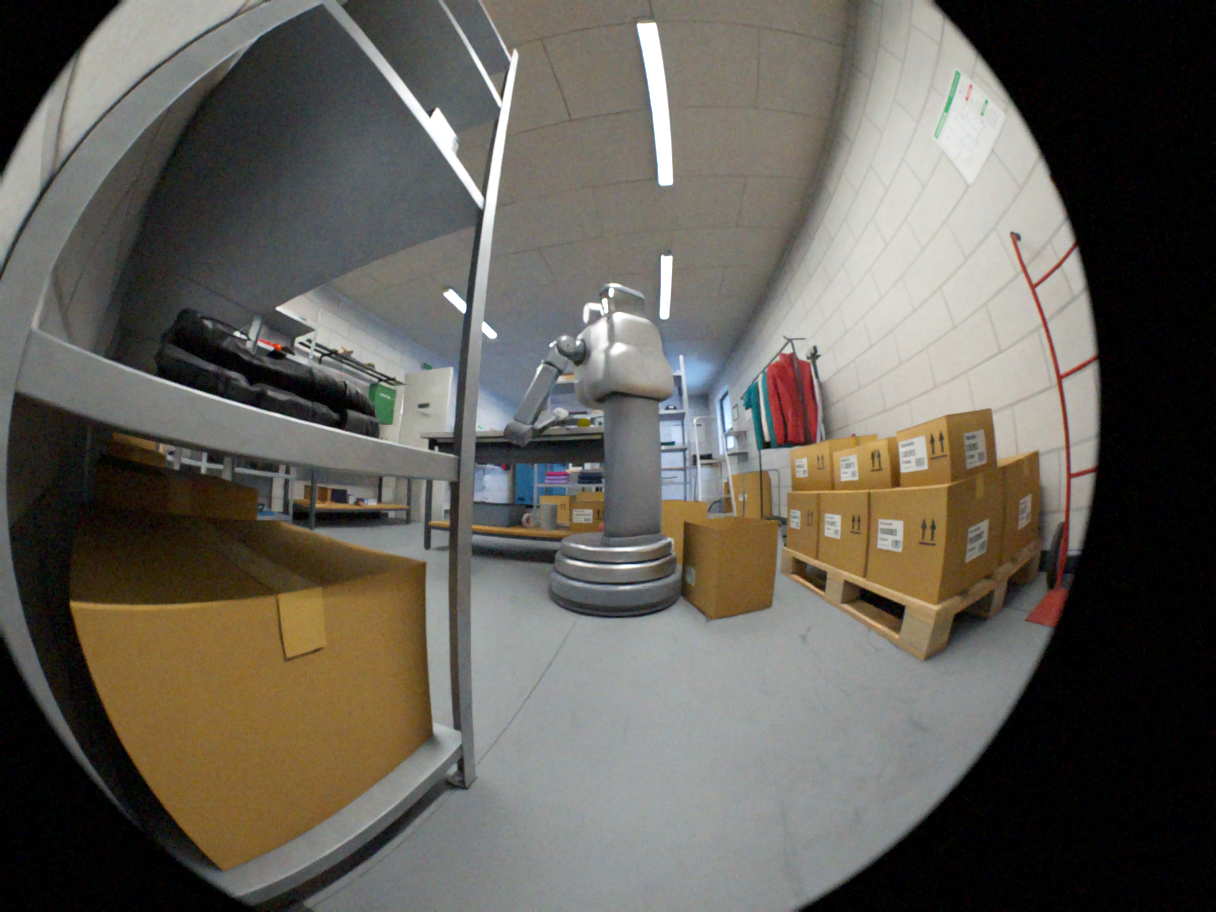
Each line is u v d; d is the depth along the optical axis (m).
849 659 0.399
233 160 0.291
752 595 0.935
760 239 2.302
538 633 0.976
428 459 0.351
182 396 0.119
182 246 0.426
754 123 1.253
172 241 0.398
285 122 0.266
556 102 1.416
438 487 3.982
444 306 3.884
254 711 0.121
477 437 2.354
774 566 0.951
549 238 2.700
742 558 0.978
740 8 0.535
